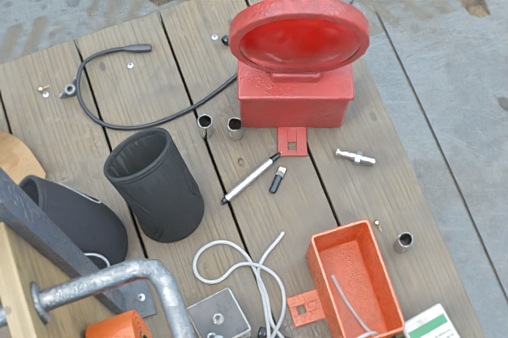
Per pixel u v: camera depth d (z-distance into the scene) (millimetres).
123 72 1298
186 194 1121
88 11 2068
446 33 2049
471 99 1993
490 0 2079
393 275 1197
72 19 2063
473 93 1998
